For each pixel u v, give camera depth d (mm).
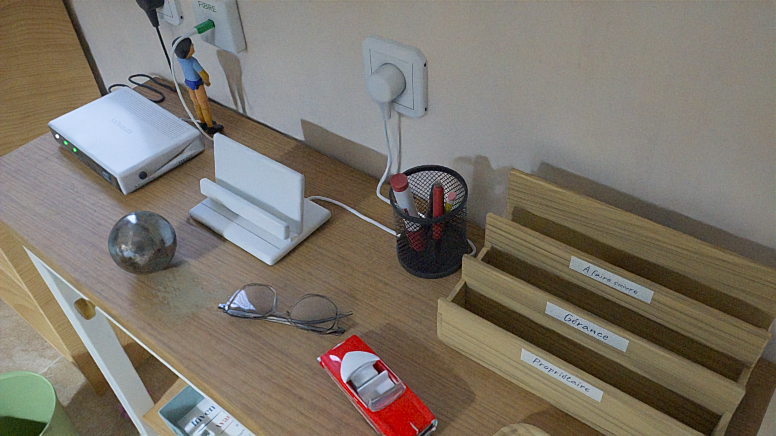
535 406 580
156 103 1005
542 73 592
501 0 576
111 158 836
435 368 616
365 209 792
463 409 582
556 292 616
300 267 725
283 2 769
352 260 728
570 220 608
